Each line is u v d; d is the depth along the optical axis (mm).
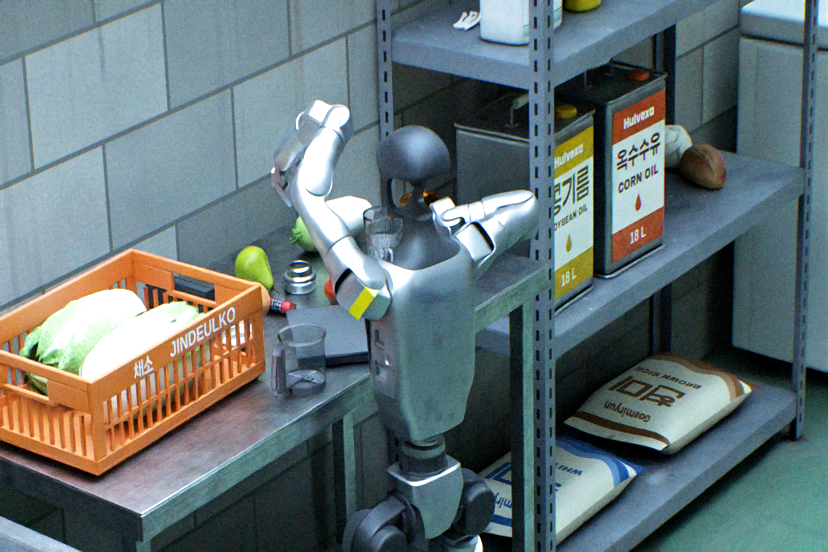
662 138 5454
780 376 6556
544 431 5183
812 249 6337
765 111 6313
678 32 6238
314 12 5014
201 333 4182
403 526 4302
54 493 4064
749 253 6483
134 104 4628
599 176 5342
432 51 5090
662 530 5816
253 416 4216
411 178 4068
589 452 5701
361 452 5467
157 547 4950
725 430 6017
